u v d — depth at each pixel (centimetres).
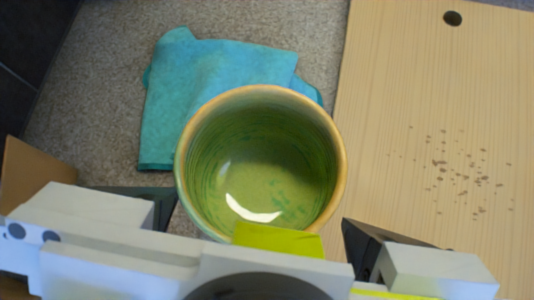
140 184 39.1
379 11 40.9
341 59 41.5
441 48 38.9
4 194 28.5
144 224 13.8
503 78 37.3
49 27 43.0
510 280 31.5
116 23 45.7
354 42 39.9
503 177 34.3
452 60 38.4
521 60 37.7
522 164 34.5
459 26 39.5
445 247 32.9
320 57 41.8
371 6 41.2
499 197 33.8
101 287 11.4
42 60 43.1
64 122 42.1
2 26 36.5
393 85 38.1
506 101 36.5
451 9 40.3
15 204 29.7
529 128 35.5
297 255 11.6
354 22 40.7
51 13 42.8
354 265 18.5
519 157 34.7
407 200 34.5
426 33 39.6
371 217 34.4
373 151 36.2
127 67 43.6
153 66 41.9
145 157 38.9
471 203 33.9
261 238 12.1
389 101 37.6
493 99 36.7
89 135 41.3
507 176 34.3
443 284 13.7
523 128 35.5
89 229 12.3
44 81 44.6
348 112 37.6
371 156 36.1
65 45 45.5
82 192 14.5
